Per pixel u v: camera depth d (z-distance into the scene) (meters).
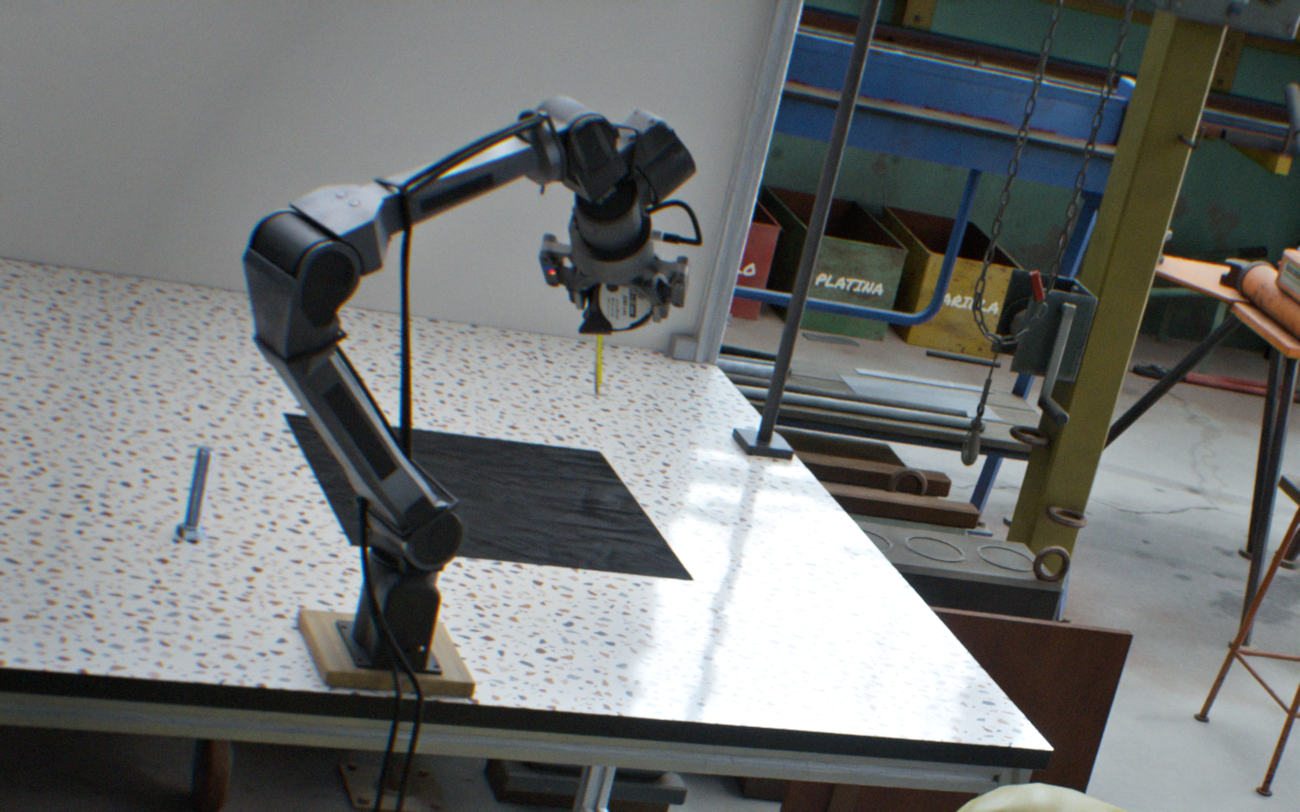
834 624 3.089
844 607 3.143
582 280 2.759
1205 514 6.821
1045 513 5.520
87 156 3.460
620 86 3.663
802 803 4.595
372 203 2.463
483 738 2.706
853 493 5.158
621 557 3.103
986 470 6.181
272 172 3.547
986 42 7.744
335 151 3.565
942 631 3.155
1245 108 7.841
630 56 3.652
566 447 3.380
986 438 5.733
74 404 3.096
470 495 3.154
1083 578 6.168
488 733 2.697
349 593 2.825
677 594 3.049
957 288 7.475
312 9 3.484
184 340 3.375
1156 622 6.033
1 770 4.161
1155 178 5.306
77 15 3.390
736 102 3.729
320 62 3.514
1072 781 4.748
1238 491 7.066
